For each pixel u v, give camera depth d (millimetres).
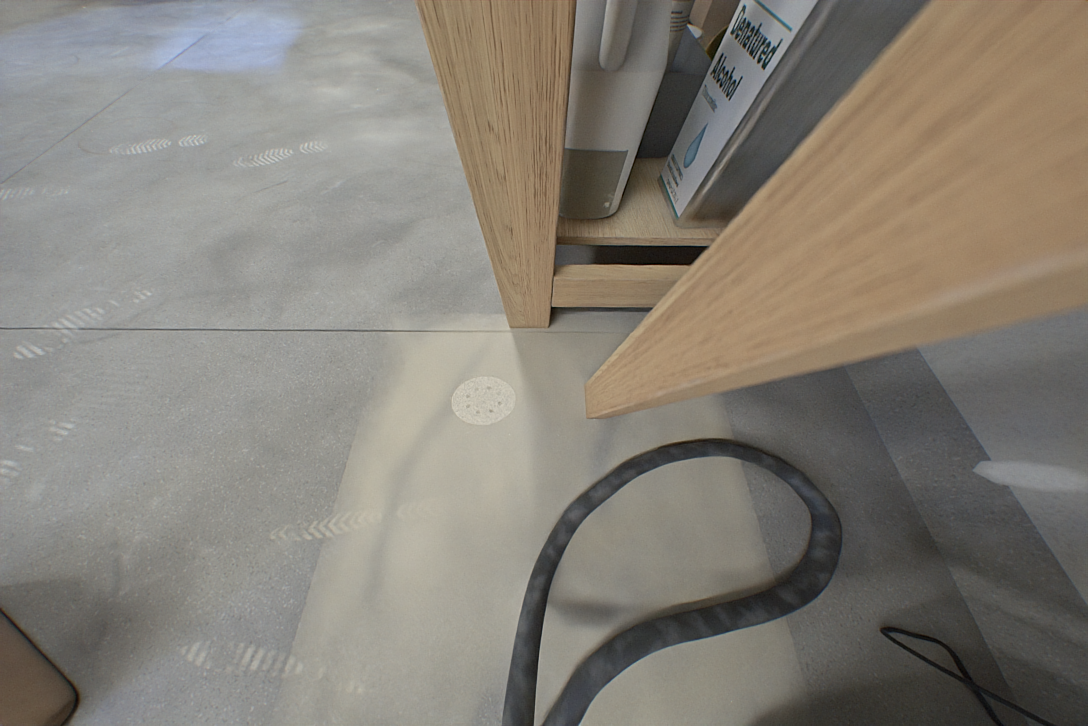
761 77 241
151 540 398
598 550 396
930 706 330
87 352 528
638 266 389
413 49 1144
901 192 61
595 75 239
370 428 469
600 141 292
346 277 612
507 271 361
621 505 421
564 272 383
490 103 178
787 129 268
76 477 433
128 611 363
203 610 364
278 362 521
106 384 500
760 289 99
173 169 779
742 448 430
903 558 394
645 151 454
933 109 56
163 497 422
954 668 345
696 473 441
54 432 463
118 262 627
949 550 388
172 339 541
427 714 325
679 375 157
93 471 437
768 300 96
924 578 384
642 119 275
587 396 464
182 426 468
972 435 369
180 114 908
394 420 474
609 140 290
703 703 330
